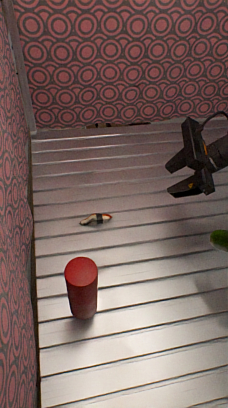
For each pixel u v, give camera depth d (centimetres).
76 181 89.4
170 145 102.7
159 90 100.4
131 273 72.8
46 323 65.2
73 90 93.5
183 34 87.5
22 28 78.1
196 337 64.8
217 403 58.5
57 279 70.3
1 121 53.3
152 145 102.0
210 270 76.3
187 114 112.1
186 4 81.3
